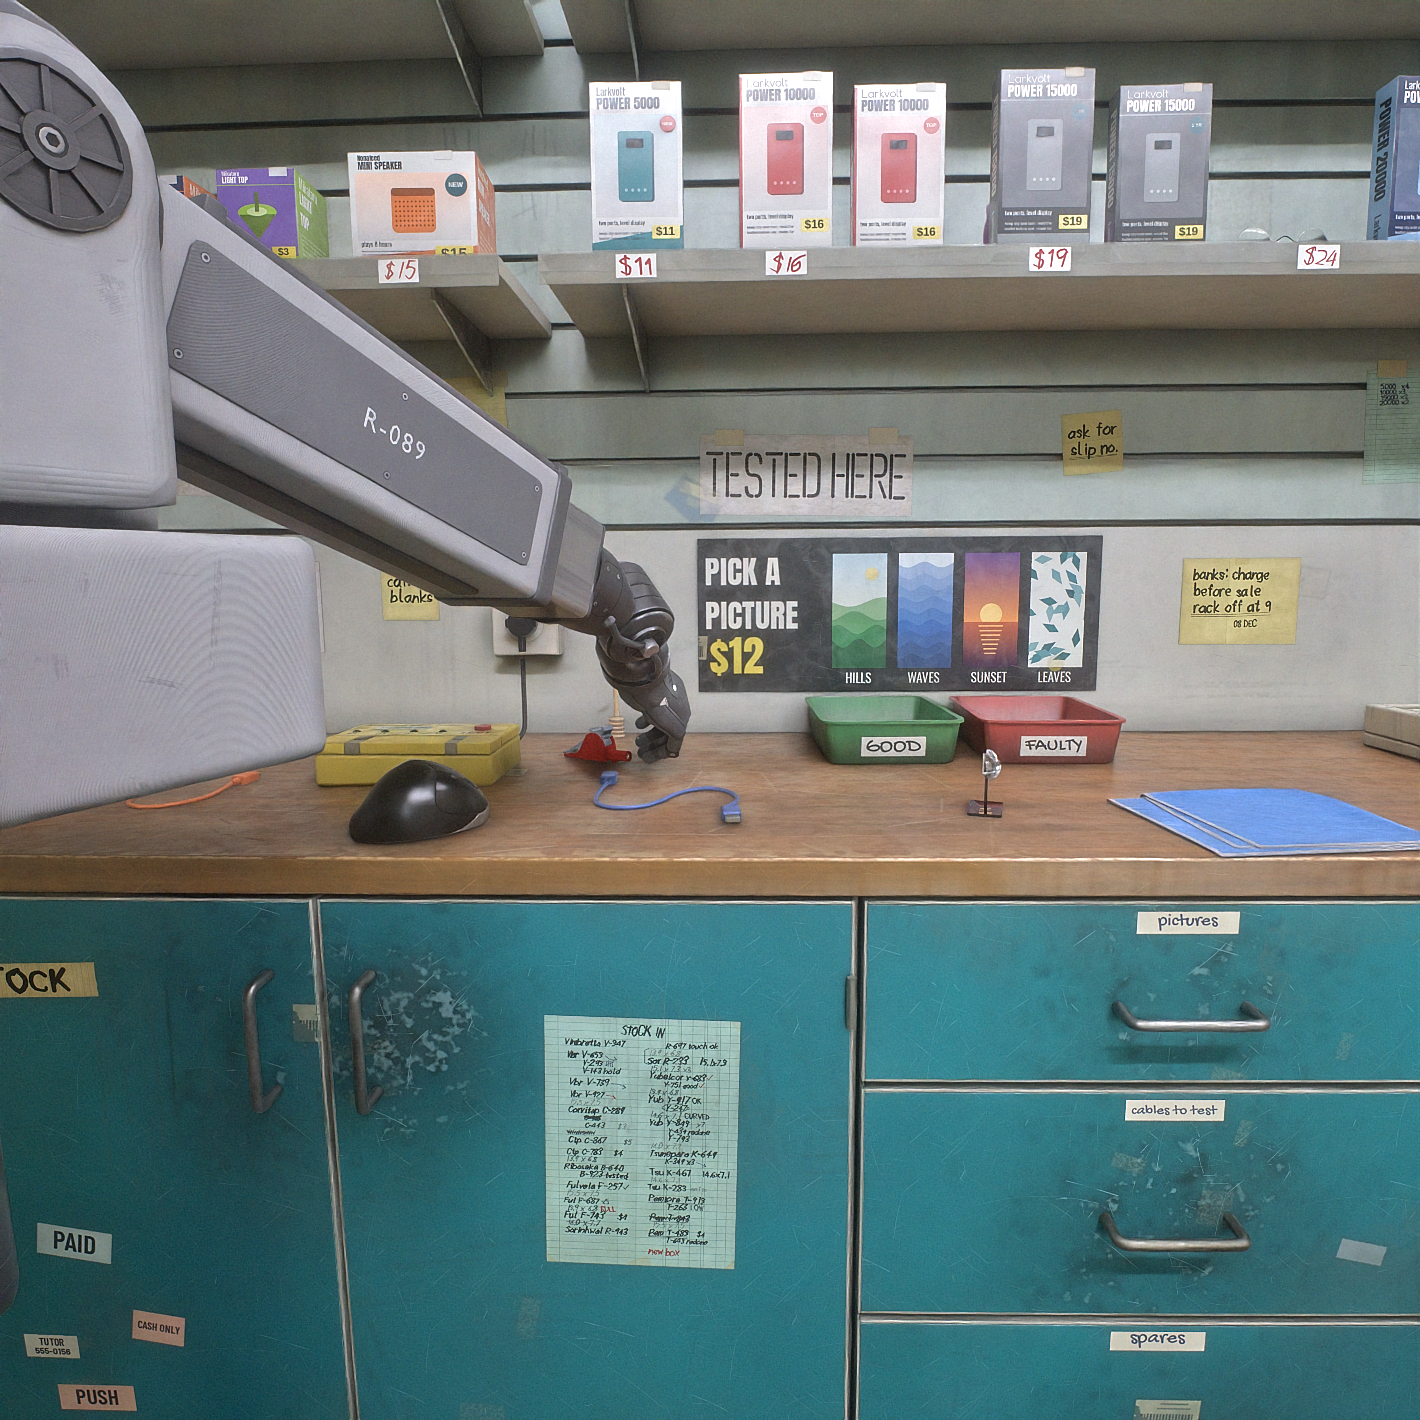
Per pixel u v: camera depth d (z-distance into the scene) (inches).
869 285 37.30
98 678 11.32
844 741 39.11
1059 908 26.49
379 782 28.67
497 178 44.23
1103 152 43.24
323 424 17.97
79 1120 28.37
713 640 47.06
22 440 11.87
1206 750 41.95
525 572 23.79
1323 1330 28.07
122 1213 28.77
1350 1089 27.04
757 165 35.24
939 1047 27.18
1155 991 26.74
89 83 12.30
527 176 44.18
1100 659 46.72
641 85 35.33
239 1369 29.41
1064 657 46.62
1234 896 26.74
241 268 16.24
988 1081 27.29
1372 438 44.61
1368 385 44.28
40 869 27.20
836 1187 27.89
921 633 46.68
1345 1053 26.83
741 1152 27.83
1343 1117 27.10
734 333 44.57
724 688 47.37
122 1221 28.81
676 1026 27.32
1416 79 34.82
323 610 47.58
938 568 46.21
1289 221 43.40
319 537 21.65
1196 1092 27.15
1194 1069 27.03
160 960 27.56
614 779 35.96
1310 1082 27.45
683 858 26.59
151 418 13.36
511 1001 27.39
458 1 39.17
